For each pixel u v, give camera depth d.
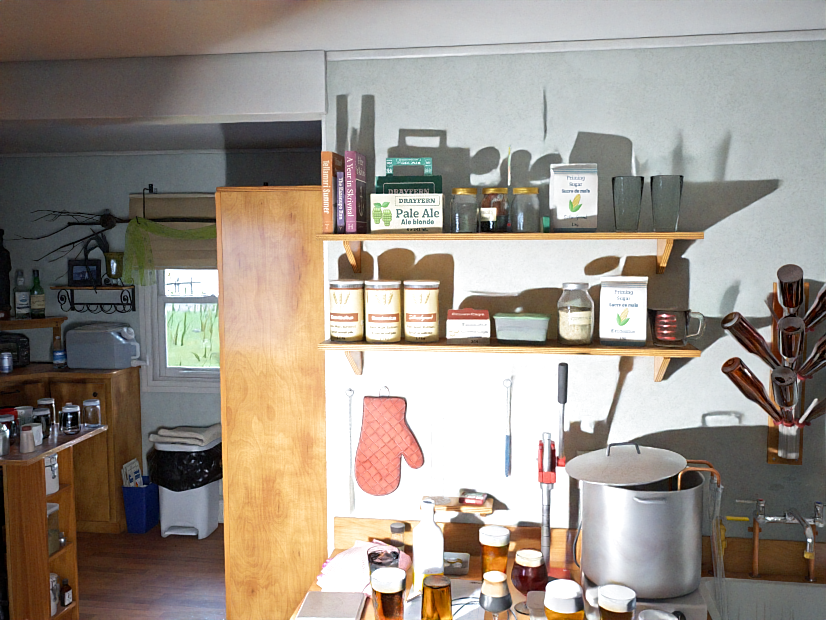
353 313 2.264
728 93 2.191
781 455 2.202
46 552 3.547
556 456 2.196
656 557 1.918
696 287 2.250
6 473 3.539
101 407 4.781
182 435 4.744
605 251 2.279
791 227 2.198
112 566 4.434
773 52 2.164
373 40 2.215
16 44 2.258
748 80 2.180
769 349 2.236
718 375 2.263
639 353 2.105
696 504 1.948
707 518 2.305
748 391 2.255
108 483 4.830
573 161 2.270
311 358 2.590
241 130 4.067
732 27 2.104
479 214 2.324
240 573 2.698
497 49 2.257
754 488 2.277
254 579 2.692
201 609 3.915
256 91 2.361
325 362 2.437
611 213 2.267
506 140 2.293
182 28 2.084
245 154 4.887
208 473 4.758
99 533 4.929
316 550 2.649
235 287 2.607
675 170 2.230
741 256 2.224
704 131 2.209
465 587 2.195
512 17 1.991
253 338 2.614
